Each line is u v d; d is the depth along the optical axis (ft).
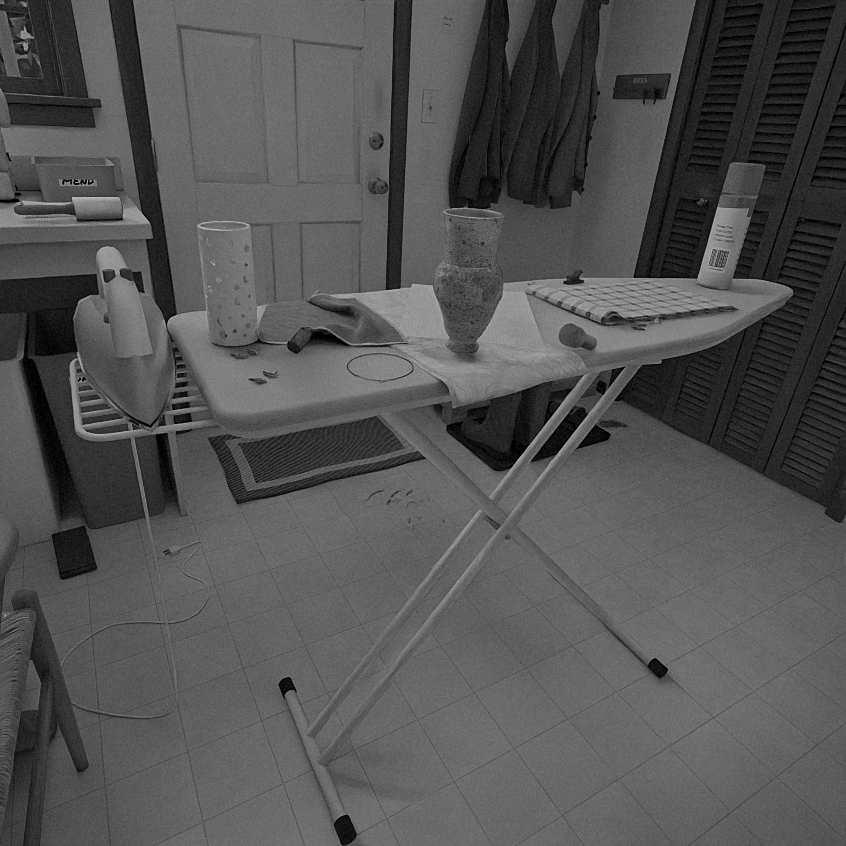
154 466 5.873
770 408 7.330
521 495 6.858
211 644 4.713
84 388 5.197
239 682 4.417
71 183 5.161
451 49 7.307
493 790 3.810
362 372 2.326
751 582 5.740
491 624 5.069
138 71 5.849
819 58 6.131
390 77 7.092
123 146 6.079
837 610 5.463
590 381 3.798
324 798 3.706
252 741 4.012
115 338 1.980
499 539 3.689
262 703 4.272
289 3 6.255
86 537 5.535
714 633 5.123
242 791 3.715
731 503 6.961
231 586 5.295
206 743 3.981
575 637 4.994
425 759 3.969
